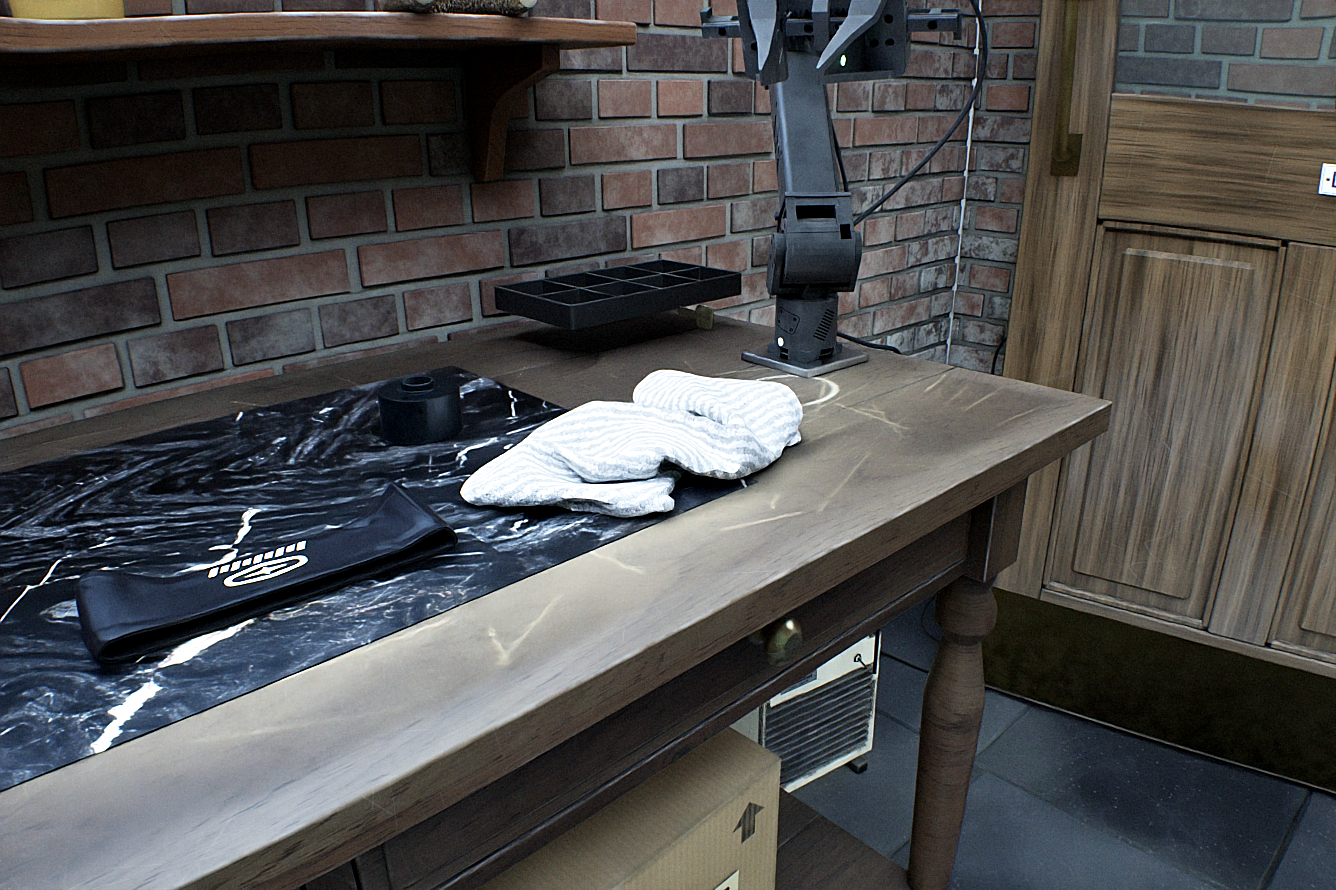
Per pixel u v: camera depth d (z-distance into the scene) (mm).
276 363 926
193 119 808
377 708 396
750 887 923
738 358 921
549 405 780
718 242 1319
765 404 675
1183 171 1230
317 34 700
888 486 615
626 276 1057
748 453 603
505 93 935
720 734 930
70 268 764
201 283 851
